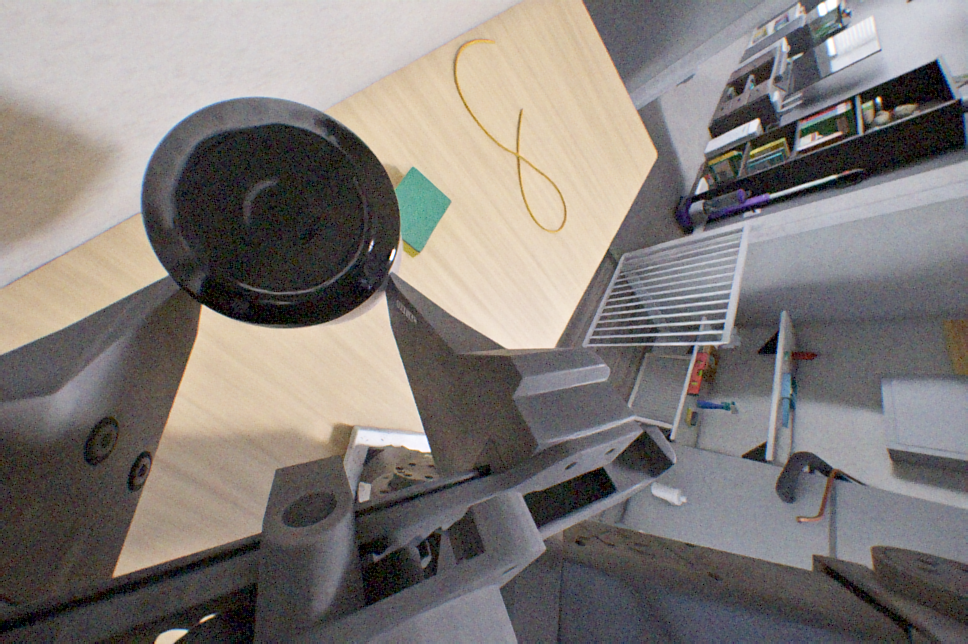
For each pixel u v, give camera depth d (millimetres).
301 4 189
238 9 161
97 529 60
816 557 169
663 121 3003
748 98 3622
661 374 2164
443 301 370
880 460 1276
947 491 1122
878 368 1482
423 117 383
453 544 65
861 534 825
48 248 197
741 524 987
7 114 125
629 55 1408
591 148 587
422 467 215
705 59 1279
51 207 174
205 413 241
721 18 1187
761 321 1982
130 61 143
